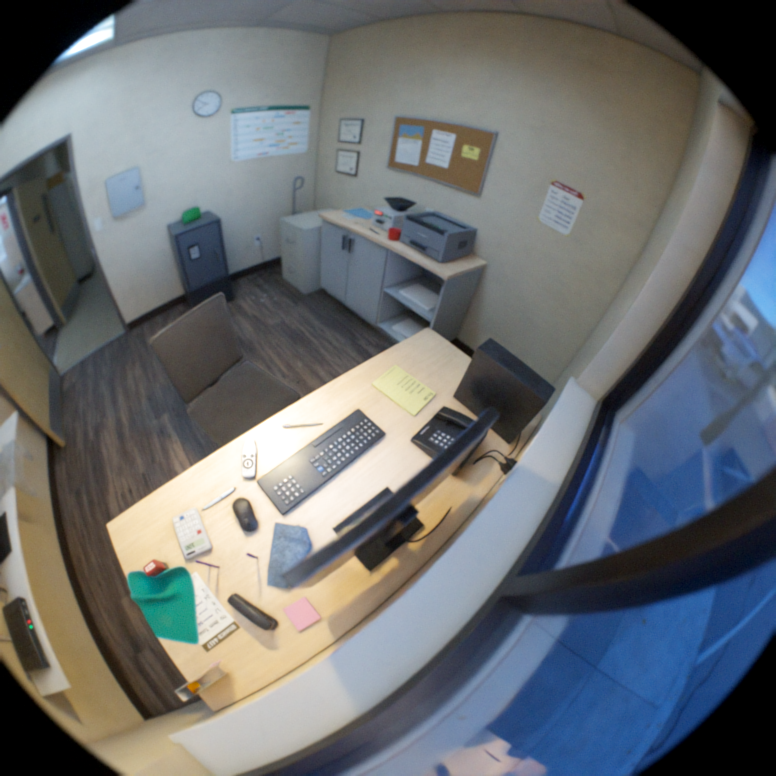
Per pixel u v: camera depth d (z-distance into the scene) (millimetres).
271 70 1248
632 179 787
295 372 2077
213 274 2195
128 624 772
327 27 967
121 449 1438
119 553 552
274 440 922
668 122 379
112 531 587
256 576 641
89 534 1011
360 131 1811
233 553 668
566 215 1225
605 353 779
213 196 1957
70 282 2210
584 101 665
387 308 2295
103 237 1383
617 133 671
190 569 603
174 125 1164
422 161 1667
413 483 466
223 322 1239
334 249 2221
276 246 2897
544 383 862
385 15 752
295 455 883
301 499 797
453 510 847
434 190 1776
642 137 573
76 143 600
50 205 1321
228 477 812
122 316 1983
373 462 923
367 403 1068
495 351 923
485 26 586
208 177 1778
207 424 1213
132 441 1497
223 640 493
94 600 761
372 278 2081
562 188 1140
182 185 1654
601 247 1170
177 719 313
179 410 1724
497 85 925
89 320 2186
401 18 772
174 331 1010
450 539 773
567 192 1133
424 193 1850
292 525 743
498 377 915
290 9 569
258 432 931
